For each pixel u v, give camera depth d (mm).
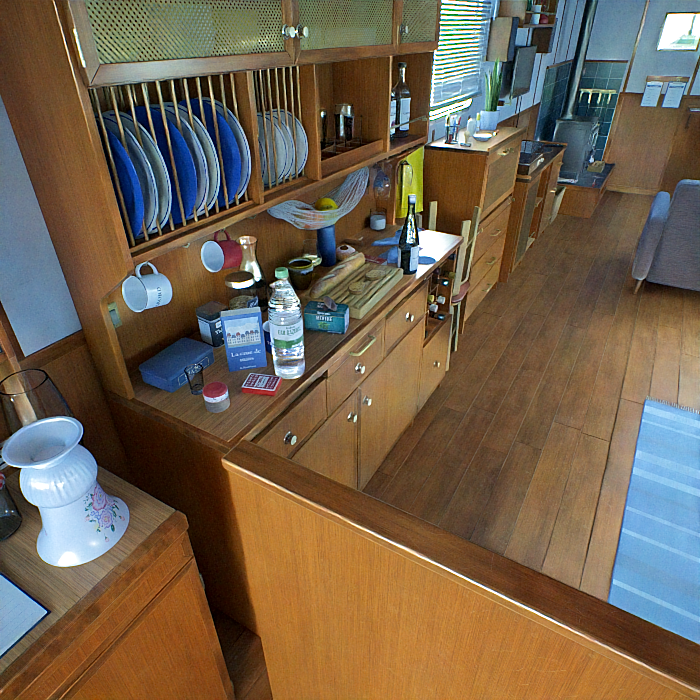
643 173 5799
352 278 1844
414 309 2006
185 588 1048
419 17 1943
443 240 2261
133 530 945
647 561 1869
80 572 873
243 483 912
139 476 1526
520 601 662
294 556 946
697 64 5109
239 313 1331
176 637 1070
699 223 3252
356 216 2296
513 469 2268
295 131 1476
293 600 1043
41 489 812
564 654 679
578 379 2838
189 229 1172
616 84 5514
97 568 879
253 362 1416
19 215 1067
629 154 5780
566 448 2377
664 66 5251
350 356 1600
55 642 779
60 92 872
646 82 5369
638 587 1783
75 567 882
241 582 1514
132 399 1314
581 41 4830
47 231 1128
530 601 661
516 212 3607
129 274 1045
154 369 1332
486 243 3164
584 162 5210
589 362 2979
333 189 2064
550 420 2547
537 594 669
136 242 1108
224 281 1645
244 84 1182
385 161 1906
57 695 816
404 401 2228
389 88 1760
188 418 1246
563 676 703
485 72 3026
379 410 1977
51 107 904
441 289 2473
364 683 1060
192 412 1265
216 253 1410
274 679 1347
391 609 857
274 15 1226
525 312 3505
